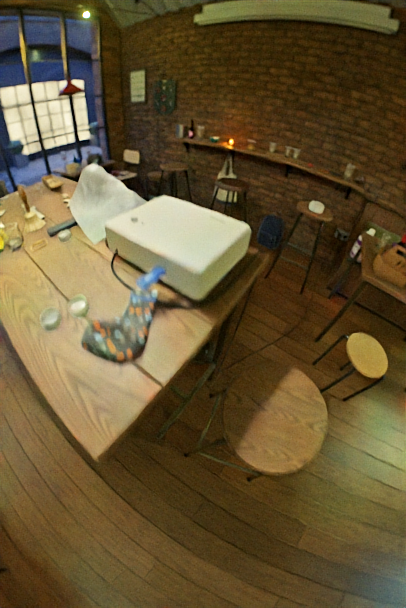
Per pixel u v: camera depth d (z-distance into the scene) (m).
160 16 1.320
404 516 0.583
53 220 0.650
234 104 1.757
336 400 1.189
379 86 0.975
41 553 0.447
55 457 0.829
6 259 0.486
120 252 0.482
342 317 1.720
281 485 0.840
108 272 0.476
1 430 0.841
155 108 2.223
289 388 0.541
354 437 1.001
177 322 0.395
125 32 1.627
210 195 2.661
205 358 1.387
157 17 1.368
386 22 0.582
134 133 2.678
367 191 1.559
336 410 1.139
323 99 1.305
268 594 0.420
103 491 0.760
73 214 0.666
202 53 1.519
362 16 0.643
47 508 0.625
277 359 1.409
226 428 0.461
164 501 0.769
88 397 0.278
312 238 2.190
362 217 1.671
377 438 0.976
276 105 1.559
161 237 0.420
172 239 0.417
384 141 1.218
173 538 0.637
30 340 0.329
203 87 1.781
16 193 0.878
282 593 0.416
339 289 1.857
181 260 0.376
